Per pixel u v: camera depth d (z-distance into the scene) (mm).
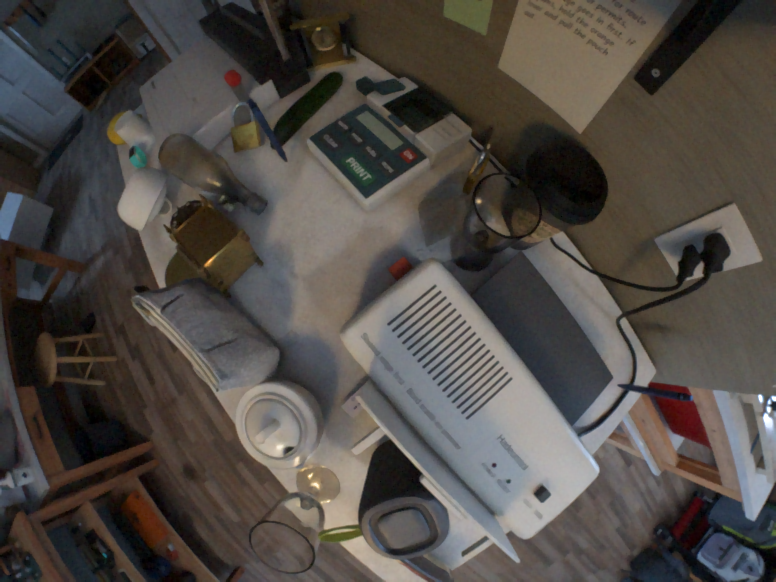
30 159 1336
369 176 339
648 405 687
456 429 258
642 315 335
